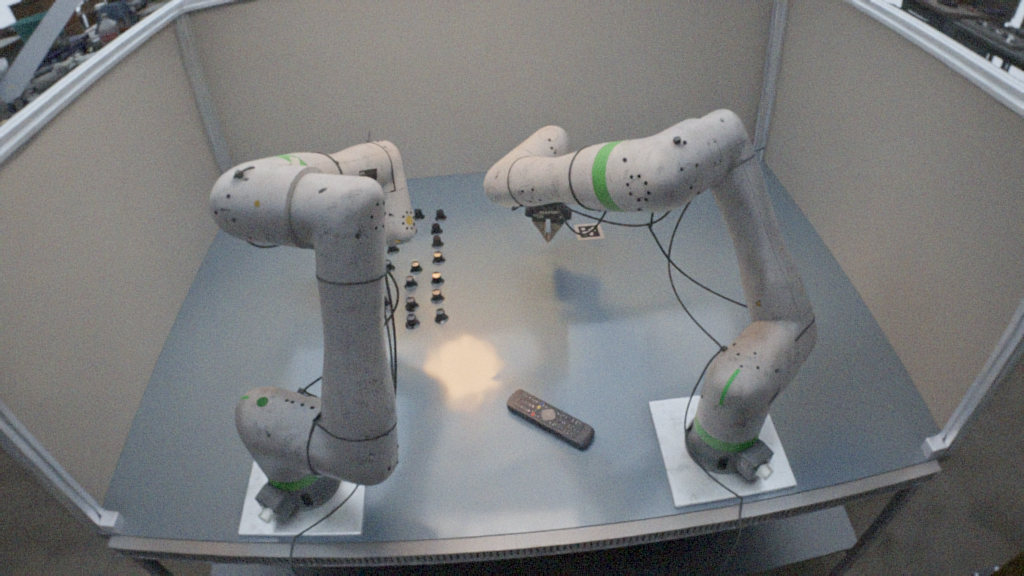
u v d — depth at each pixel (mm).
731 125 1010
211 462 1203
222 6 1582
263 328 1520
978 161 970
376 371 910
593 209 1109
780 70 1813
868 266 1447
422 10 1671
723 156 971
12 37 4825
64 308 1068
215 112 1798
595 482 1148
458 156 2006
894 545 1666
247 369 1411
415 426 1271
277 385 1370
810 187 1730
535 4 1685
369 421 917
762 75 1870
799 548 1502
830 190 1609
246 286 1655
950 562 1578
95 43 3388
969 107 969
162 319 1489
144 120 1421
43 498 1906
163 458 1208
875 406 1225
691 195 949
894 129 1252
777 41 1758
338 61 1749
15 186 925
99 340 1189
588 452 1202
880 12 1169
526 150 1300
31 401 933
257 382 1378
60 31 3130
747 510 1076
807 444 1171
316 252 846
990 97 903
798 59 1678
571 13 1710
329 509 1108
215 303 1605
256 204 825
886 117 1277
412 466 1195
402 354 1432
